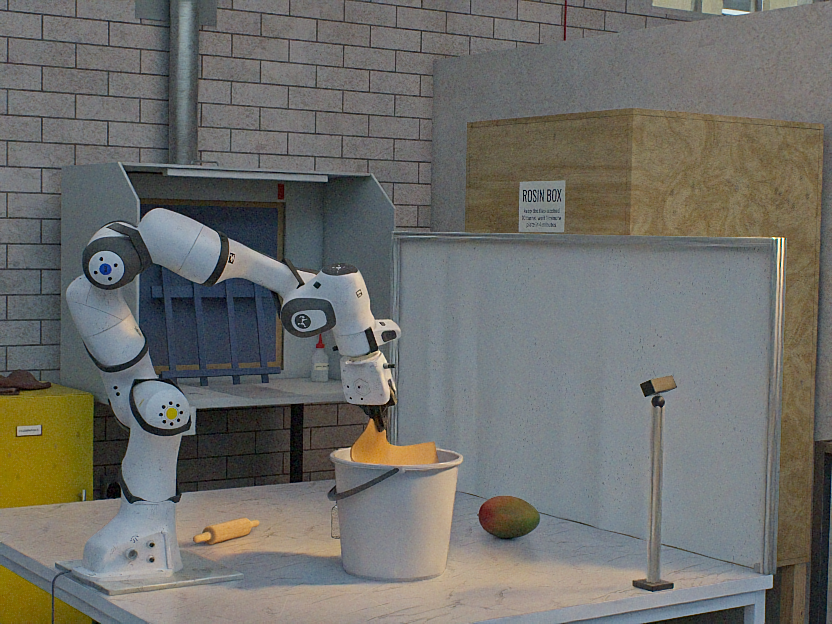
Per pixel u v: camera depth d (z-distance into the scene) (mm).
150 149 5224
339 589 2965
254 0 5417
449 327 4160
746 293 3234
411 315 4314
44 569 3129
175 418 2949
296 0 5513
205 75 5325
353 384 3045
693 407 3376
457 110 5738
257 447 5527
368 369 3010
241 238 5156
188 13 5152
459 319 4112
